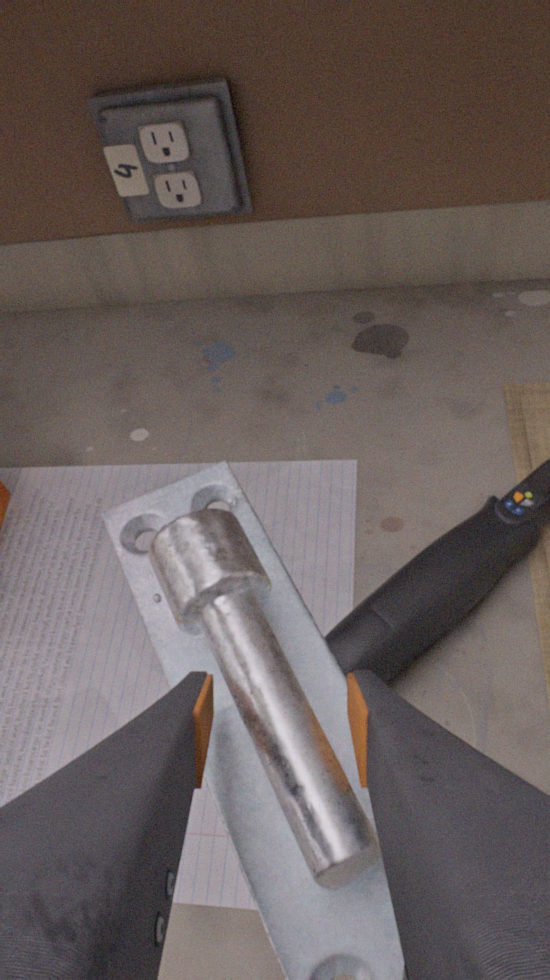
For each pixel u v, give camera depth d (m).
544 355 0.575
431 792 0.081
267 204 0.585
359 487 0.528
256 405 0.590
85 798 0.080
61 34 0.486
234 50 0.487
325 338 0.623
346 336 0.621
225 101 0.505
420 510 0.509
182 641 0.157
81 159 0.565
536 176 0.544
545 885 0.061
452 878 0.064
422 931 0.069
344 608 0.474
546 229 0.584
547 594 0.457
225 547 0.136
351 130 0.528
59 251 0.644
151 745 0.097
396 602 0.411
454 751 0.093
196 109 0.502
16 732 0.458
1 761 0.448
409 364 0.591
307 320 0.640
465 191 0.561
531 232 0.588
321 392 0.587
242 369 0.616
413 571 0.424
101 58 0.498
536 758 0.403
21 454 0.598
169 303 0.682
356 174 0.557
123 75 0.507
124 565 0.169
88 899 0.060
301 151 0.545
